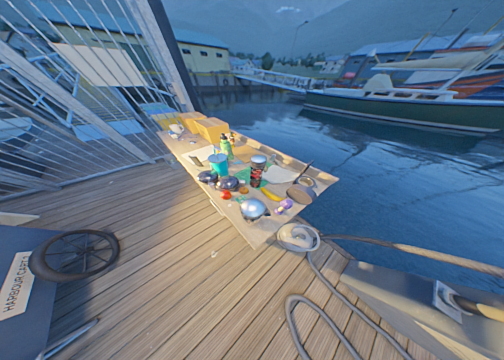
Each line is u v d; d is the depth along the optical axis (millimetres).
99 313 729
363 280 737
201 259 948
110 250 982
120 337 660
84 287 810
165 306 751
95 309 736
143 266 905
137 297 779
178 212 1266
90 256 947
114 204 1325
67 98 1008
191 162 749
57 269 632
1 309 471
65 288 804
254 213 238
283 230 850
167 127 1733
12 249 598
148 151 2245
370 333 689
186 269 897
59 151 2175
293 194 501
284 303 773
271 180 612
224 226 1159
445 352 474
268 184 616
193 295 792
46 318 540
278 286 835
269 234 420
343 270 913
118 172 1753
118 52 1008
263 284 842
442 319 422
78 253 766
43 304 560
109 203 1334
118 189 1497
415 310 484
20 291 530
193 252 984
